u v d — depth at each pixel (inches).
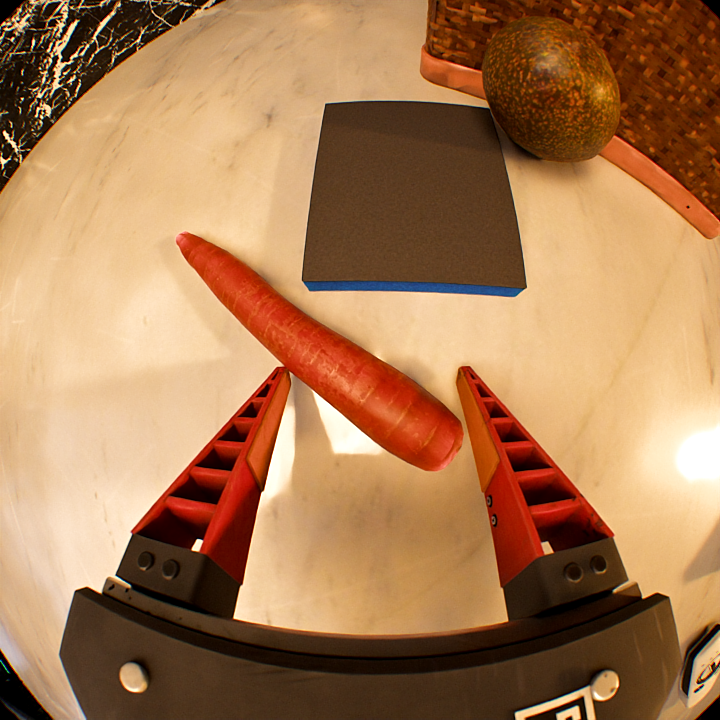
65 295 6.29
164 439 5.54
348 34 6.69
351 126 5.44
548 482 2.87
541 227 5.43
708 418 4.57
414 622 4.76
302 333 4.60
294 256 5.73
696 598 3.81
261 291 4.89
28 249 6.90
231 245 5.88
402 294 5.49
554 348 5.16
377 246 5.06
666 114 3.15
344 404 4.45
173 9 7.20
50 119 7.88
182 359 5.69
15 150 7.35
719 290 4.85
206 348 5.67
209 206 6.07
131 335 5.88
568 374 5.09
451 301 5.41
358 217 5.15
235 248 5.87
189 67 7.20
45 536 5.57
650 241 5.19
